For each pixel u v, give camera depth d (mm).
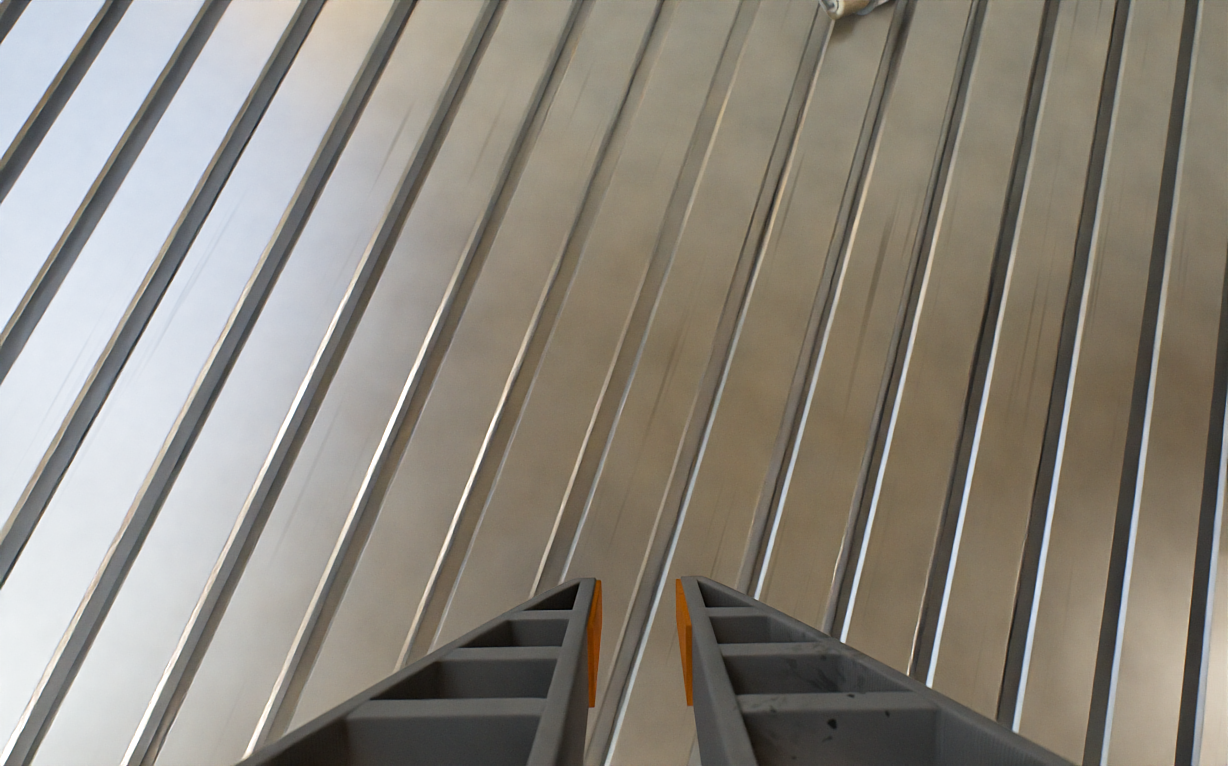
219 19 288
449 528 240
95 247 250
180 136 264
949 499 274
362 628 229
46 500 239
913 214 290
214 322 248
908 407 269
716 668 79
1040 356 280
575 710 77
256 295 259
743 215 281
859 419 265
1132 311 290
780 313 272
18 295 243
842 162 292
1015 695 249
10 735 212
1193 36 332
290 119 270
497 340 258
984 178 298
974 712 67
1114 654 256
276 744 63
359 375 249
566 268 280
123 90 266
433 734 69
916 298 285
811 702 70
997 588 255
